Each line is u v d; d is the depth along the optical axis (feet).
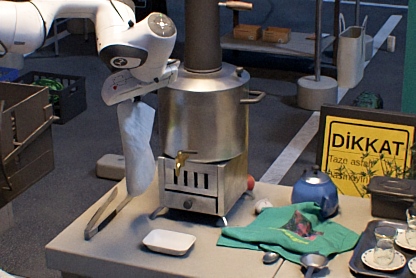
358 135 11.469
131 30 6.365
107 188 14.240
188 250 7.407
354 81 18.931
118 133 16.550
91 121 17.178
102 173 14.496
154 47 6.411
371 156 11.440
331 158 11.644
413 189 7.858
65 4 6.345
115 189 8.440
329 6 26.357
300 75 19.855
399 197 7.784
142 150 7.263
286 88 18.984
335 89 17.560
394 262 7.130
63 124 17.037
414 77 13.838
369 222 7.748
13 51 6.084
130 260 7.304
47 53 21.792
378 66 20.485
